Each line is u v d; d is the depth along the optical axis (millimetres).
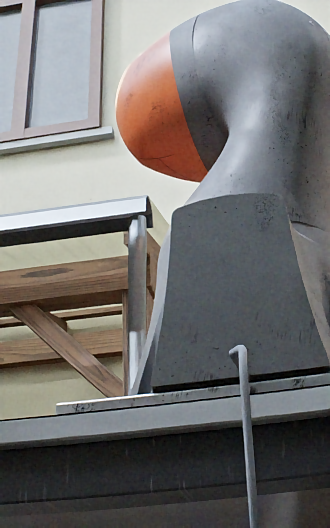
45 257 3536
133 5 5522
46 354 4333
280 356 633
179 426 608
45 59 5362
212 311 660
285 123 802
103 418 620
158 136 887
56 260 3615
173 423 610
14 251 3419
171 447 611
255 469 594
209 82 852
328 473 585
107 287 3096
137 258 2840
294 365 628
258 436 605
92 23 5382
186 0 5470
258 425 610
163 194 4772
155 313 763
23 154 5062
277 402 605
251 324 649
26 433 624
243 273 672
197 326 656
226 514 838
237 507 816
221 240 689
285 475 588
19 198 4910
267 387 624
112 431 614
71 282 3129
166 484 599
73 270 3153
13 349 4374
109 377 2950
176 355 647
